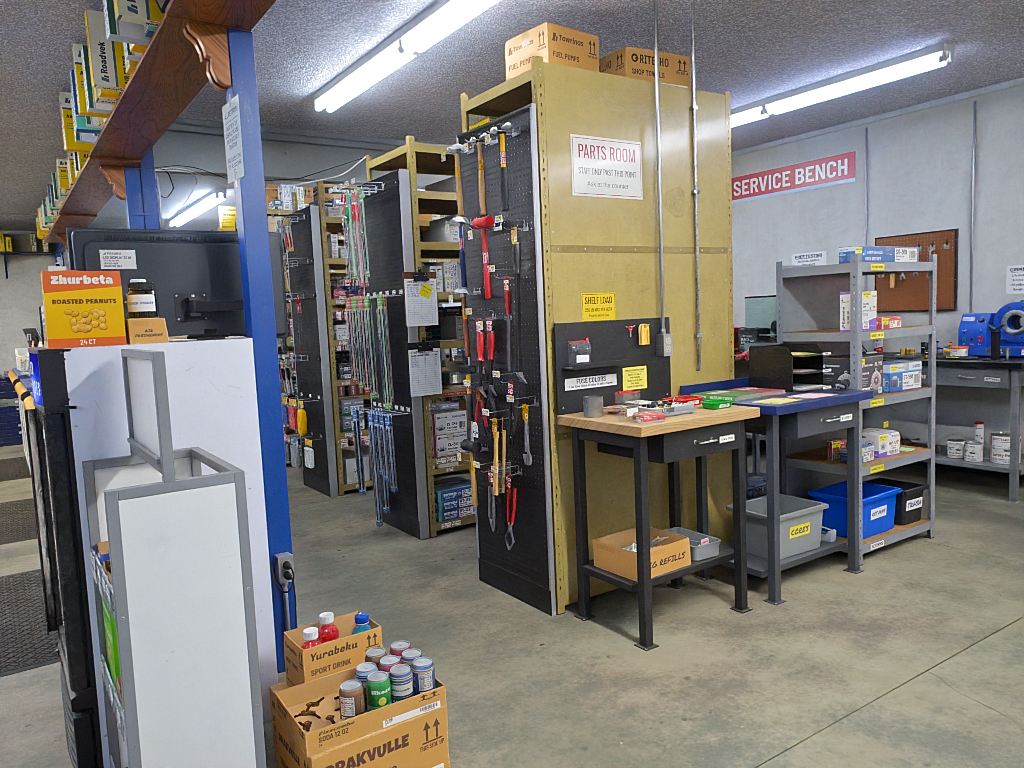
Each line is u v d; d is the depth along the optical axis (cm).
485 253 339.1
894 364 400.8
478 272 360.8
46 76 426.3
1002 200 537.0
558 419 327.6
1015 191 530.0
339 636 247.1
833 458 400.1
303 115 525.5
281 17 357.0
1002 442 504.9
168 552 174.9
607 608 342.8
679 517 362.4
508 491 344.7
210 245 294.2
